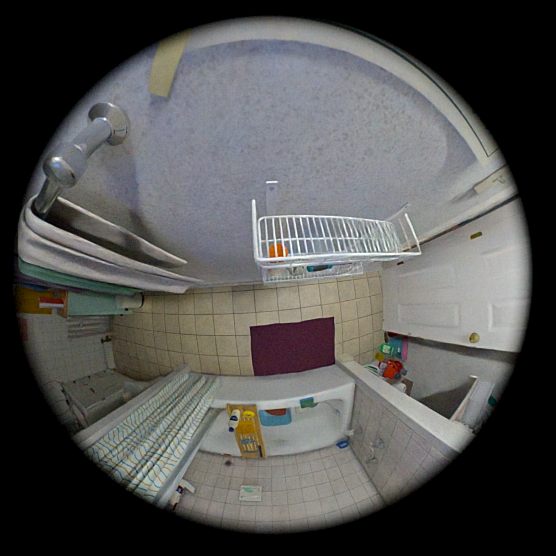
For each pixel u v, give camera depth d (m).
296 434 0.663
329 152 0.105
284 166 0.129
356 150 0.096
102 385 0.427
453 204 0.116
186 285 0.461
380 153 0.090
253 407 0.595
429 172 0.083
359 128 0.068
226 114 0.061
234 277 0.828
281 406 0.614
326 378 0.792
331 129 0.077
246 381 0.869
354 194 0.173
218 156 0.104
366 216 0.235
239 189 0.161
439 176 0.079
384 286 1.131
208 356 1.003
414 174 0.100
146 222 0.175
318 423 0.736
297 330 1.064
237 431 0.518
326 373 0.861
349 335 1.068
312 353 1.018
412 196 0.145
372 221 0.241
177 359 0.973
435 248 0.556
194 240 0.288
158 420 0.301
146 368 0.908
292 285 1.160
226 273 0.691
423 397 0.461
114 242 0.127
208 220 0.222
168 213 0.174
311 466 0.344
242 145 0.096
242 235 0.302
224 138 0.084
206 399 0.570
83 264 0.092
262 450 0.486
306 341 1.043
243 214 0.222
